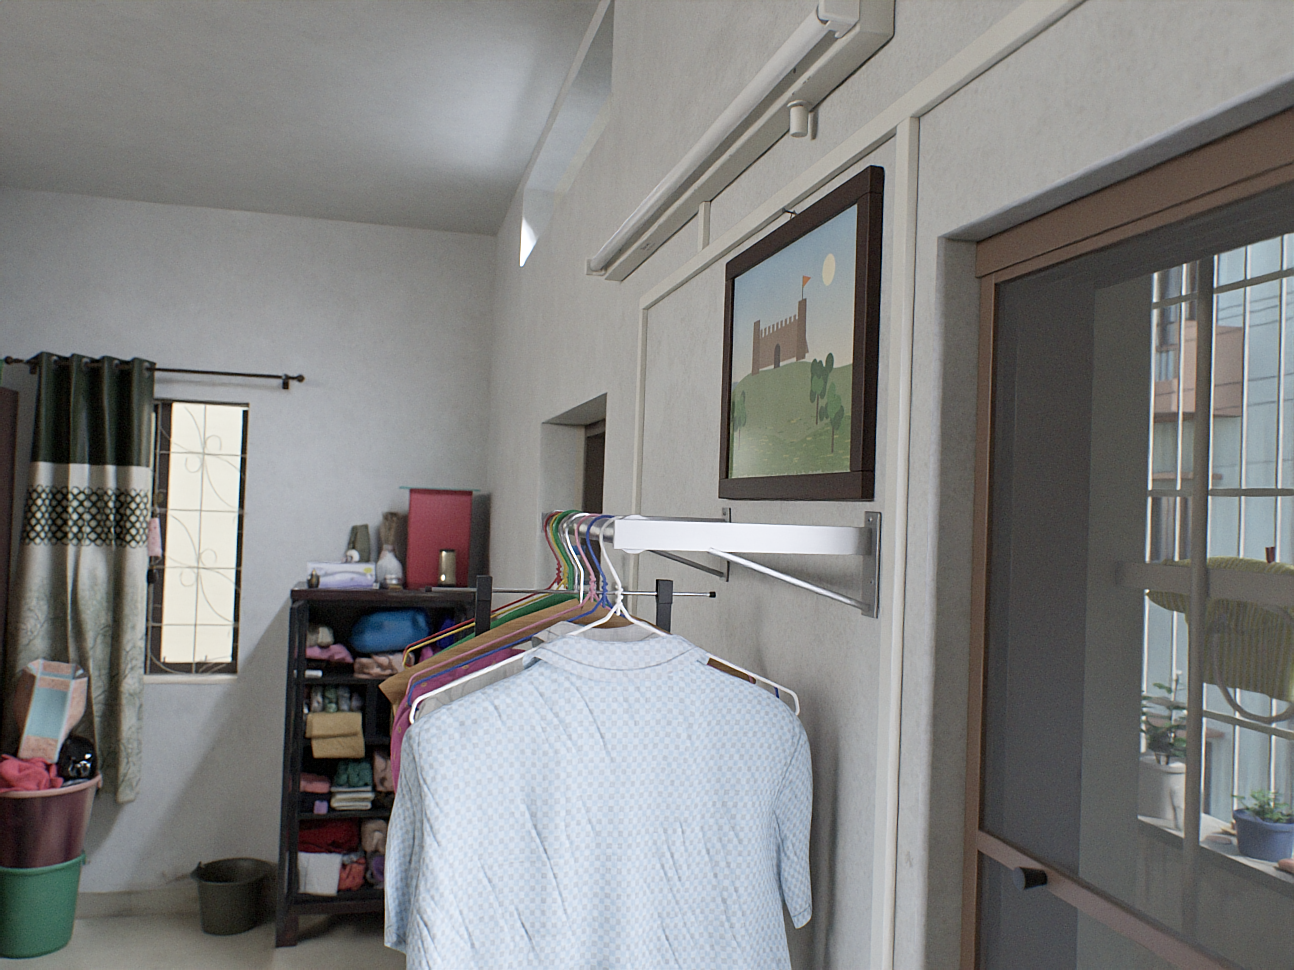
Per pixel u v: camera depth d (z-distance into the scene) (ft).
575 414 9.698
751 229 4.614
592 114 10.525
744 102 4.174
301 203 14.834
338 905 14.198
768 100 4.198
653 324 6.407
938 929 3.093
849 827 3.523
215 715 15.176
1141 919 2.386
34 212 14.670
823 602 3.802
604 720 3.348
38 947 13.442
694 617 5.335
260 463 15.367
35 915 13.396
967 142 2.972
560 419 10.332
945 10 3.123
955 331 3.130
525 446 11.941
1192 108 2.137
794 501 4.108
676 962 3.436
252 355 15.356
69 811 13.539
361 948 14.085
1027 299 2.940
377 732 14.897
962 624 3.124
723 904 3.458
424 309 15.972
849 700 3.562
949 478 3.119
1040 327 3.111
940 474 3.112
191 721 15.096
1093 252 2.670
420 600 14.505
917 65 3.278
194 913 15.048
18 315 14.605
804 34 3.570
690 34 5.858
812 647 3.881
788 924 3.994
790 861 3.540
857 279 3.508
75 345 14.779
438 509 14.930
